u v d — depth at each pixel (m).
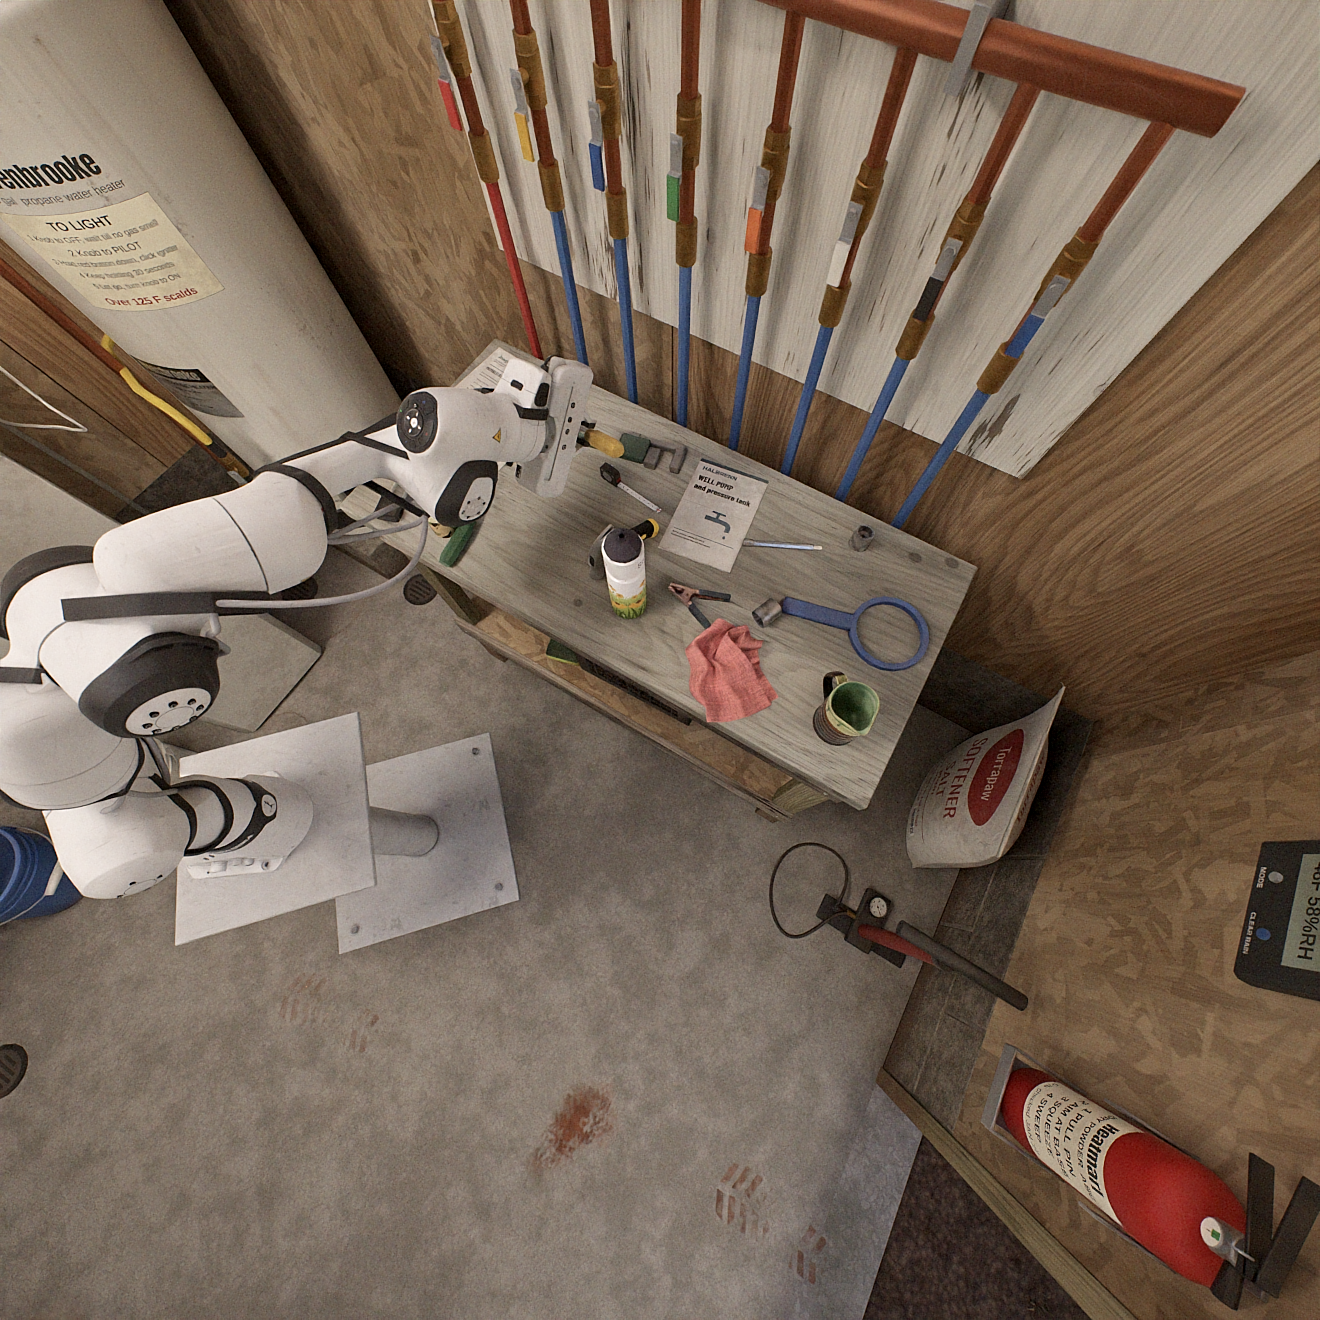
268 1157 1.482
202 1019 1.585
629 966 1.618
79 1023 1.587
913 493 1.038
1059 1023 1.049
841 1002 1.584
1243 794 0.945
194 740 1.847
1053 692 1.434
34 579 0.575
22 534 1.105
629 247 0.987
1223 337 0.688
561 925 1.655
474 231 1.176
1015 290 0.737
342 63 1.023
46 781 0.620
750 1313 1.375
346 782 1.124
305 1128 1.500
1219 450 0.788
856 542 1.050
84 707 0.554
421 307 1.498
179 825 0.795
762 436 1.227
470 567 1.066
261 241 1.172
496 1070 1.536
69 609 0.557
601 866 1.709
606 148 0.810
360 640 1.961
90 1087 1.538
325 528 0.672
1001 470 0.985
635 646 1.010
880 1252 1.410
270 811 1.004
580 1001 1.589
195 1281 1.406
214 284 1.140
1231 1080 0.751
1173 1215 0.632
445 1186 1.456
